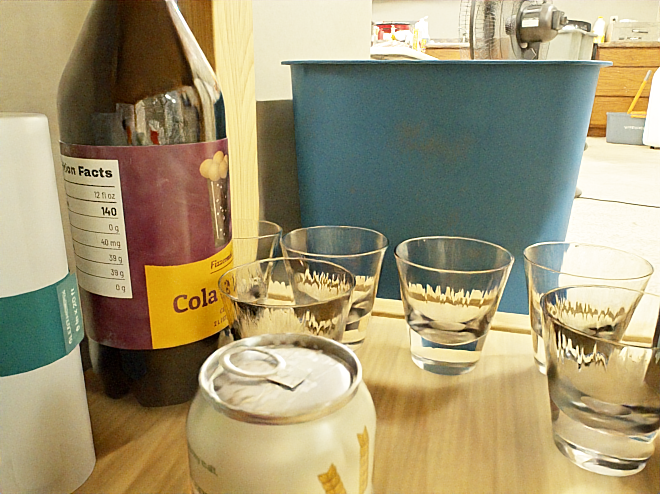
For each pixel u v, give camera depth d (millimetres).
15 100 364
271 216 830
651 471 314
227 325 383
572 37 3718
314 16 940
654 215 2168
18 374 259
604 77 5322
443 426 355
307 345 209
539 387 402
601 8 5699
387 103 656
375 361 437
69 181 331
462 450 331
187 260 342
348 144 686
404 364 433
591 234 1878
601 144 4850
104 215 323
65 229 419
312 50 945
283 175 864
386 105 657
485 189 657
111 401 378
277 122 820
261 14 730
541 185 638
